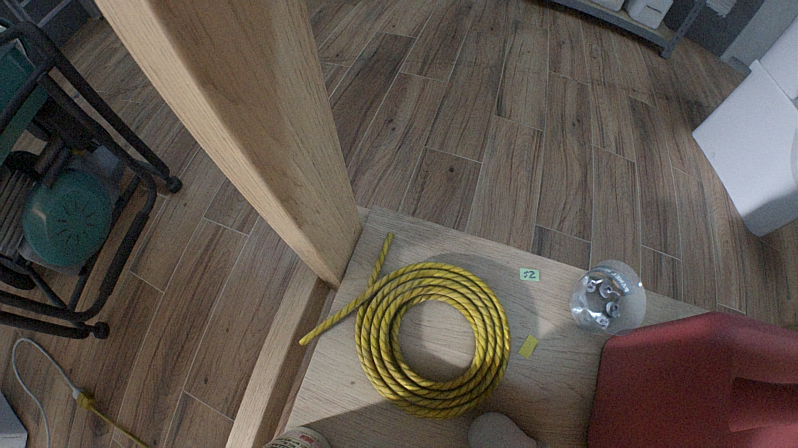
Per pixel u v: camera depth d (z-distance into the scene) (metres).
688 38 1.127
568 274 0.412
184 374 0.525
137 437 0.457
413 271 0.405
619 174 0.724
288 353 0.394
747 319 0.188
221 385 0.521
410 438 0.330
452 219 0.667
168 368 0.527
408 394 0.336
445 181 0.706
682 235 0.651
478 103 0.811
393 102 0.809
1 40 0.229
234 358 0.545
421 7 1.034
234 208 0.680
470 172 0.717
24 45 0.837
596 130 0.785
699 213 0.679
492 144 0.752
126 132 0.463
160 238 0.648
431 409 0.331
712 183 0.725
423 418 0.334
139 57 0.092
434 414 0.326
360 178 0.709
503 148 0.747
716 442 0.144
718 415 0.154
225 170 0.175
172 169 0.731
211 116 0.120
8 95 0.229
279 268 0.622
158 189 0.705
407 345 0.377
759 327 0.179
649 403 0.233
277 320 0.405
